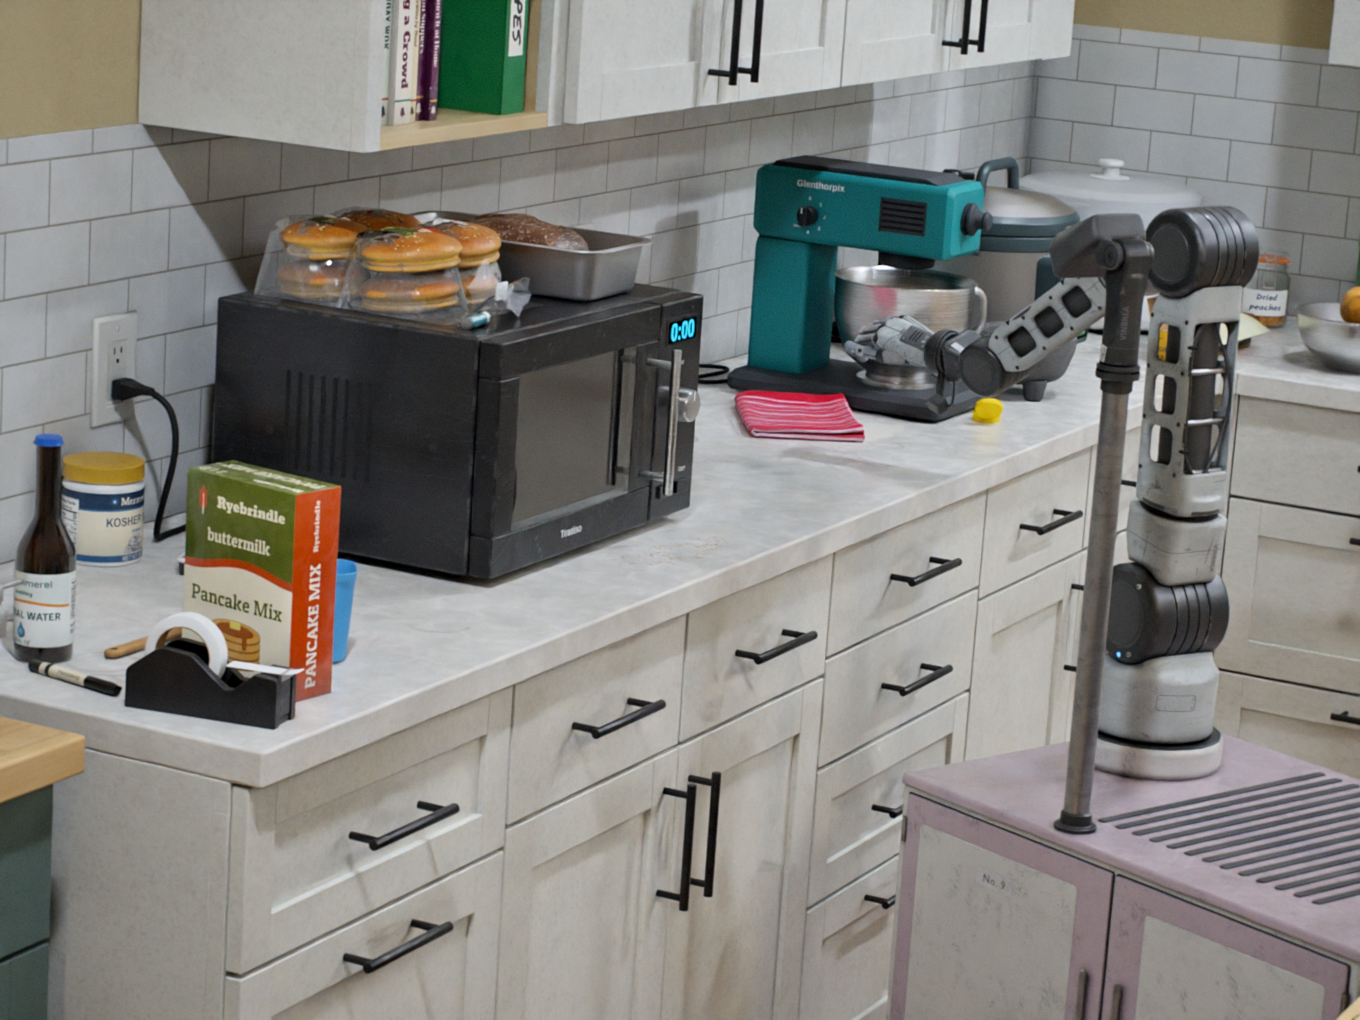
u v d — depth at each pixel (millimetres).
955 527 4782
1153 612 4354
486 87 4174
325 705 3449
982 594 4912
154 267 4082
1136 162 6355
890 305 5066
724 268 5413
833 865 4591
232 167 4191
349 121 3882
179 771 3333
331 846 3468
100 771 3378
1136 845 4124
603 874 4013
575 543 4099
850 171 5116
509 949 3821
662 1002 4191
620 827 4033
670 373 4174
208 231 4168
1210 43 6252
